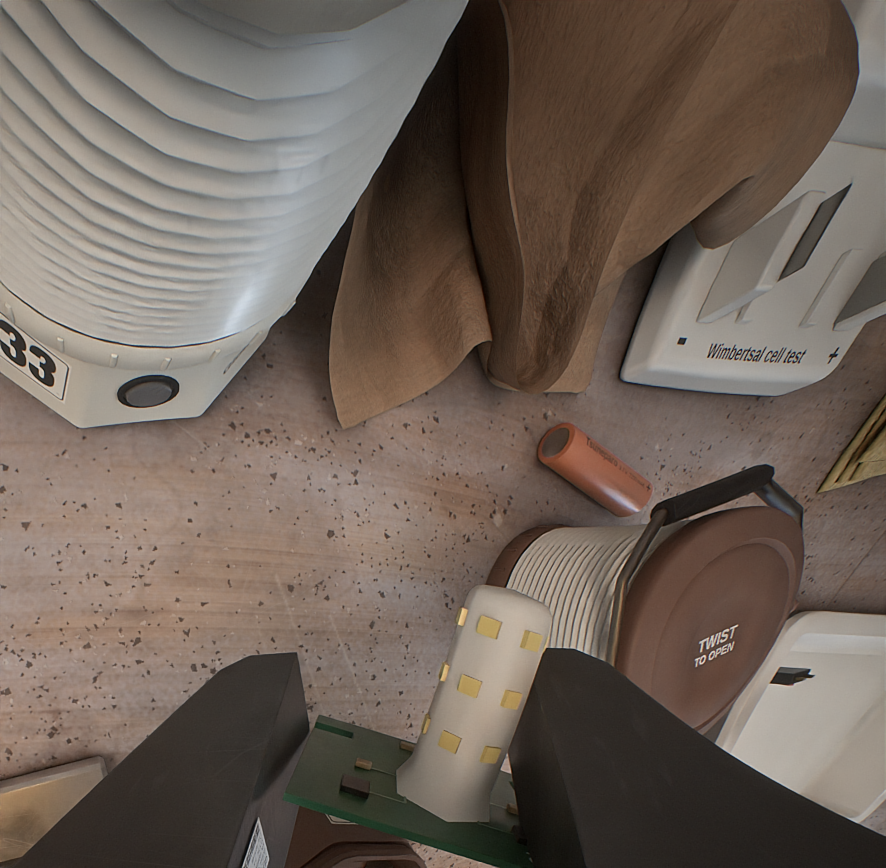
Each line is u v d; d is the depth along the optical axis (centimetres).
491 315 13.8
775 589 14.2
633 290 17.1
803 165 12.9
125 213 5.3
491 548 19.7
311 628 18.9
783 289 17.2
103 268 6.4
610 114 10.6
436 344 14.9
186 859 6.5
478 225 12.4
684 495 12.8
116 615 16.8
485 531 19.3
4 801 17.0
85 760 18.1
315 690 19.9
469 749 7.6
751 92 11.2
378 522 18.0
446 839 7.4
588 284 11.6
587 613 15.4
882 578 28.6
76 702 17.5
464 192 13.5
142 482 15.4
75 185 5.1
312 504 17.1
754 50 11.1
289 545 17.5
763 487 13.6
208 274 6.5
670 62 10.0
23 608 15.9
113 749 18.5
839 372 21.4
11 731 17.2
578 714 6.5
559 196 11.6
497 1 9.1
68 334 8.5
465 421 17.3
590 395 18.3
